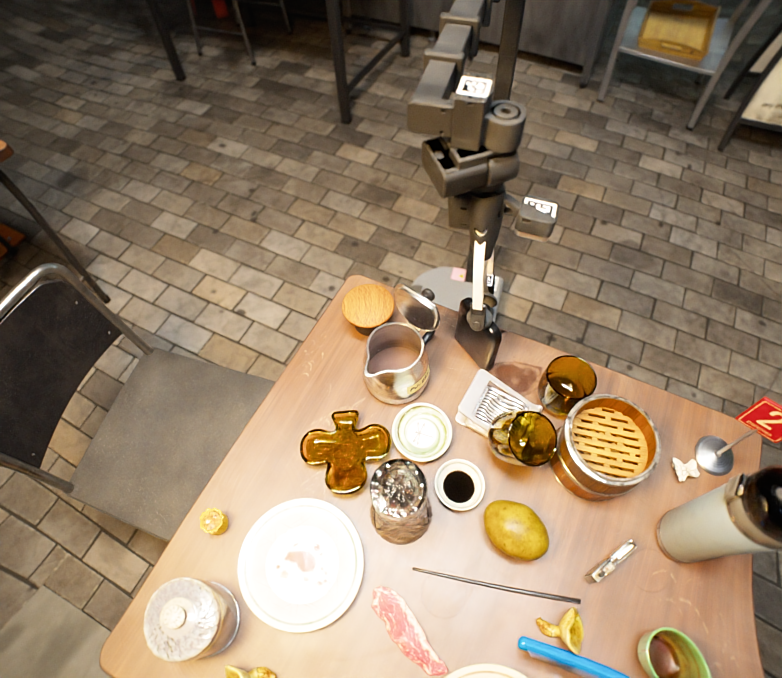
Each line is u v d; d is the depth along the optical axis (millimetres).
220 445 1077
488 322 733
